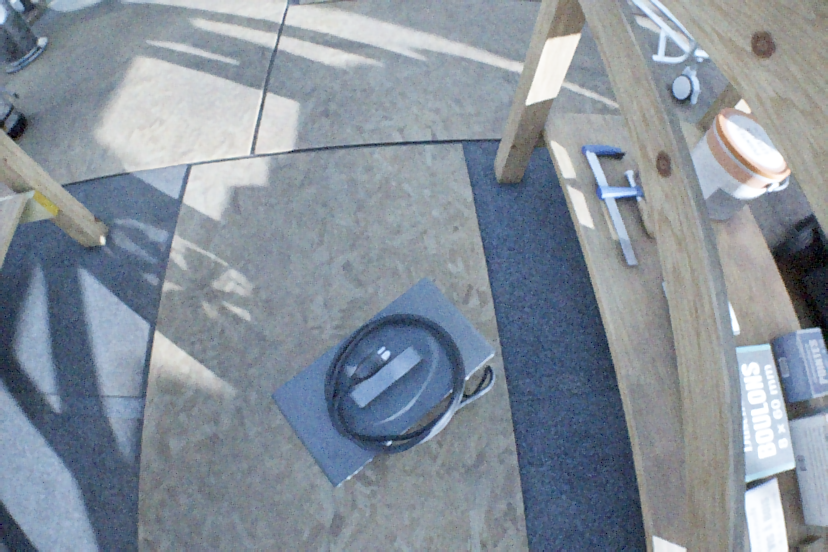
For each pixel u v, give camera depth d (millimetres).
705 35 297
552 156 822
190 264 918
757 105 257
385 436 475
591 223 732
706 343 311
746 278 684
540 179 1055
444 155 1074
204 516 673
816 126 202
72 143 1132
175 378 794
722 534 265
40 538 615
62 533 629
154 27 1463
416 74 1238
